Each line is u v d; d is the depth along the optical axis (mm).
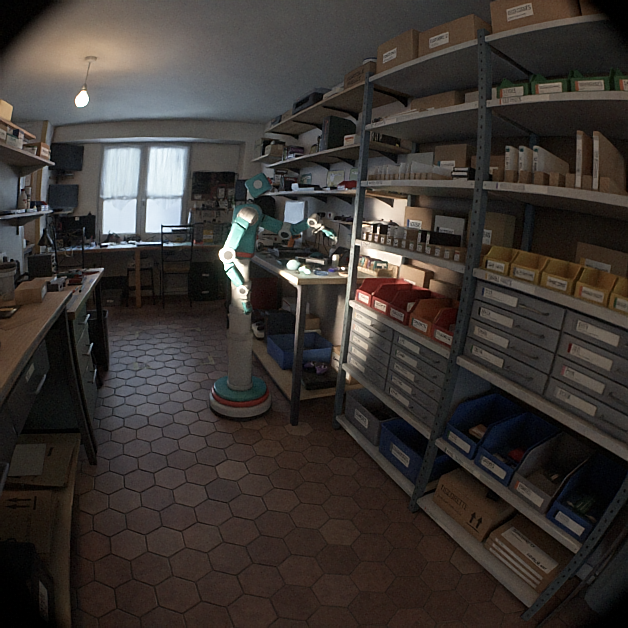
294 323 2926
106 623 719
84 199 3939
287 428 2122
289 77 2486
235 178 4768
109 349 2893
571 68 889
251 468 1730
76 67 1745
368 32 1600
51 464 1164
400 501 1563
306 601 1001
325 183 2921
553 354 915
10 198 1648
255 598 991
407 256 1483
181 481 1552
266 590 1034
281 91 2868
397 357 1614
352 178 2533
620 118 685
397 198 2029
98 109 2917
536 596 849
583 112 767
